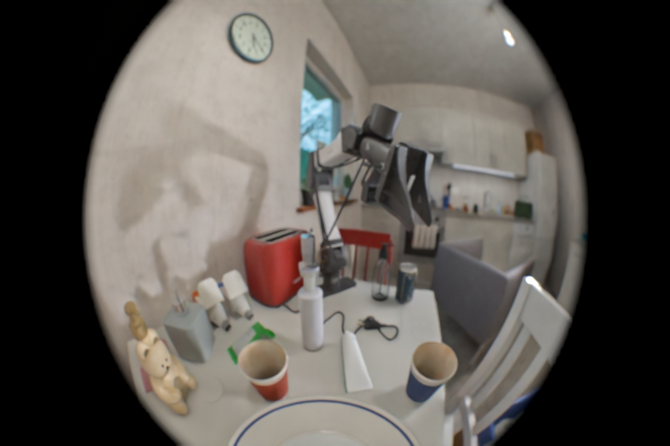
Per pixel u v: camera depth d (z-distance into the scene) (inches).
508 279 20.02
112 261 4.56
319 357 12.06
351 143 14.57
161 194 11.08
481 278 27.43
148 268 9.32
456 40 36.04
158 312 9.60
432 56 53.49
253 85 20.82
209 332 10.62
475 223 62.02
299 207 35.55
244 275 23.51
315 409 6.33
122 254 6.06
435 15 28.34
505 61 27.61
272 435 4.21
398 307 18.64
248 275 18.66
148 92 6.22
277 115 27.39
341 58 51.30
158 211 10.85
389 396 7.97
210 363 8.61
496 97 57.17
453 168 81.46
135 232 7.94
